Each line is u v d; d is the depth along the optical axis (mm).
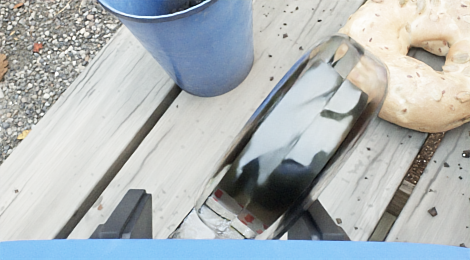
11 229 279
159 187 270
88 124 301
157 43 230
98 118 302
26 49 1478
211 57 245
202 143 277
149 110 296
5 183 294
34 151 301
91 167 286
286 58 292
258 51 299
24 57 1459
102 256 65
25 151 302
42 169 293
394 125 257
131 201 130
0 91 1414
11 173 297
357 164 252
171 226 258
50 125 307
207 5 201
